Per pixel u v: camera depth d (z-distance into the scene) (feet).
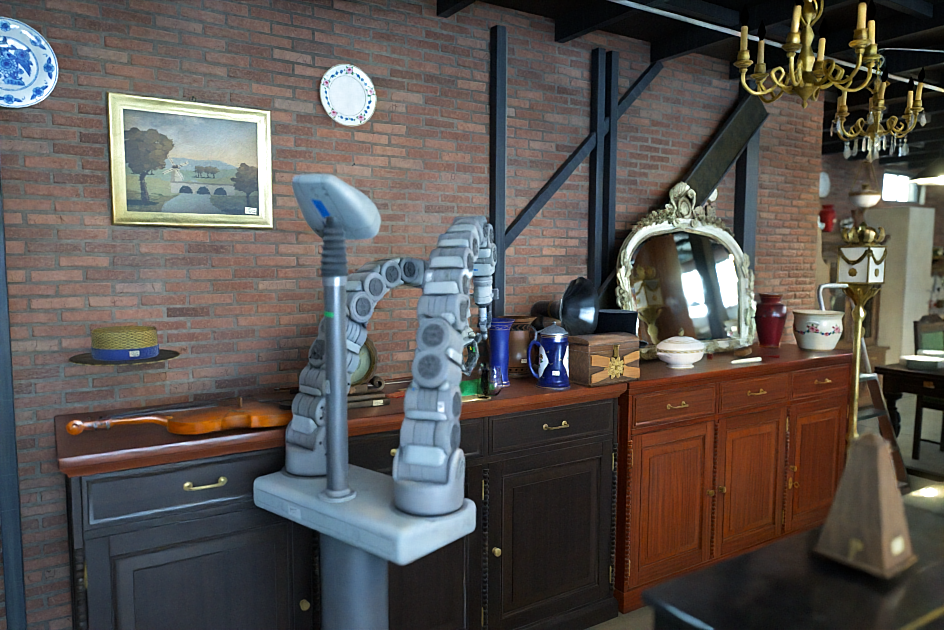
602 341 8.513
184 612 6.100
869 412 12.484
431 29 9.129
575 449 8.451
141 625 5.915
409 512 5.058
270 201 8.051
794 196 13.707
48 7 6.835
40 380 7.051
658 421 9.200
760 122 12.415
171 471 5.943
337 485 5.385
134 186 7.336
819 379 11.206
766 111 12.483
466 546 7.694
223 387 8.028
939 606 3.350
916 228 22.255
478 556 7.783
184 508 6.028
